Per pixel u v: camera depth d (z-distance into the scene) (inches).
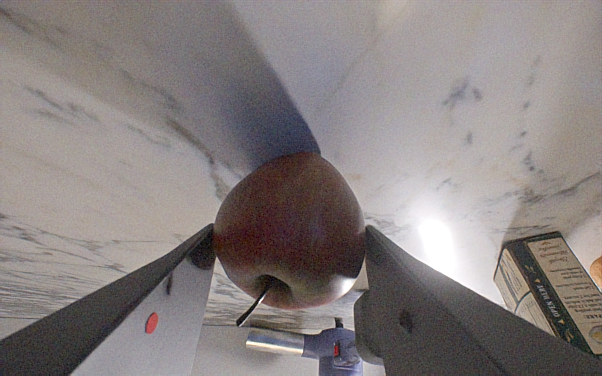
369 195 5.71
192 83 3.48
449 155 4.76
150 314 2.34
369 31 3.03
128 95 3.59
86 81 3.41
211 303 12.70
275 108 3.83
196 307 3.35
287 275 3.04
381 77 3.49
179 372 2.93
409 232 7.21
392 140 4.42
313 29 2.99
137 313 2.16
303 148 4.50
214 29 2.96
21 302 11.55
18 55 3.12
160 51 3.14
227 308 13.62
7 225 6.25
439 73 3.47
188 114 3.87
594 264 9.48
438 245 7.98
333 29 3.00
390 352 3.15
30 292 10.45
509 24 3.01
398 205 6.07
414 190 5.61
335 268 3.13
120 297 2.23
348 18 2.91
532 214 6.61
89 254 7.72
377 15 2.90
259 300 3.40
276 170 3.53
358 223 3.49
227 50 3.15
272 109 3.85
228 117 3.94
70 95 3.56
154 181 5.10
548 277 6.92
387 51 3.22
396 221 6.69
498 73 3.50
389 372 3.18
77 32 2.94
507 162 4.97
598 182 5.58
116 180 5.04
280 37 3.05
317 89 3.61
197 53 3.17
